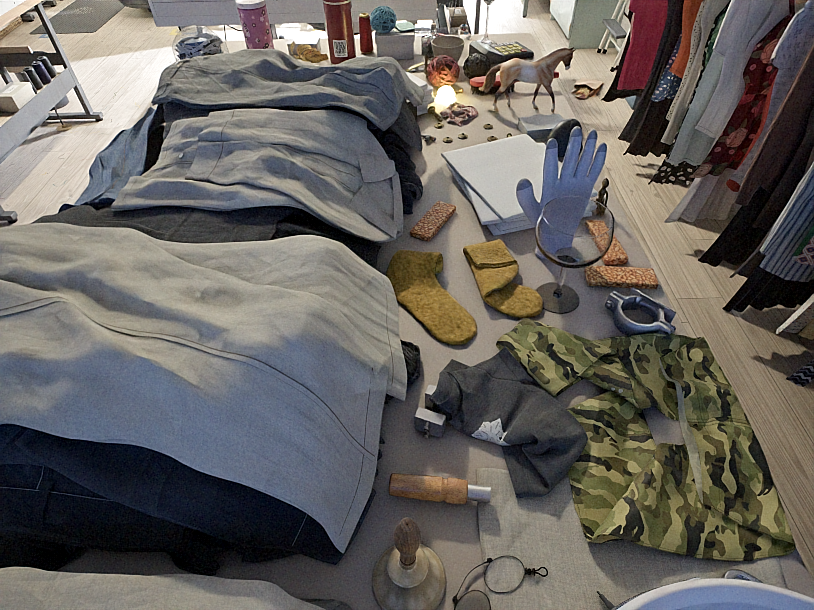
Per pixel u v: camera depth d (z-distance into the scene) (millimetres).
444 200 1091
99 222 806
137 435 527
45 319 616
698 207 2156
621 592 566
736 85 1857
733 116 1828
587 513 624
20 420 535
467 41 1729
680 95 2183
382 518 628
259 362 541
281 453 531
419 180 1096
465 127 1312
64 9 4737
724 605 327
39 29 4367
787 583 570
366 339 651
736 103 1834
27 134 2958
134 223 804
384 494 648
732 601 324
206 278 687
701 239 2291
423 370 782
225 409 525
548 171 825
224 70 1071
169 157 915
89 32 4299
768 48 1655
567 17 3805
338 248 716
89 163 2837
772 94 1566
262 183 824
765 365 1805
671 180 2361
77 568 594
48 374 560
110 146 1196
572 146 801
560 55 1266
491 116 1352
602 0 3635
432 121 1338
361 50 1661
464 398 721
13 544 578
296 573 586
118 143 1210
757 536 601
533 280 915
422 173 1165
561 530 613
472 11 4515
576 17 3711
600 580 575
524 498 641
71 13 4652
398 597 544
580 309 864
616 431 700
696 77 2123
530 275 924
